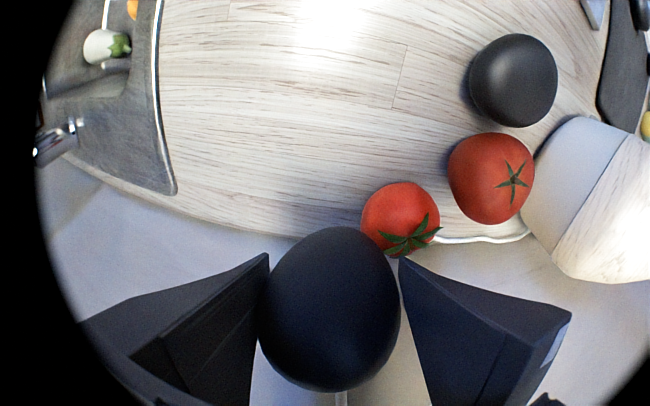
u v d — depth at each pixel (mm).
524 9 89
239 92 97
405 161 136
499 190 93
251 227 147
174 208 127
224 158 114
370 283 74
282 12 80
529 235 248
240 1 71
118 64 135
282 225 150
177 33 67
